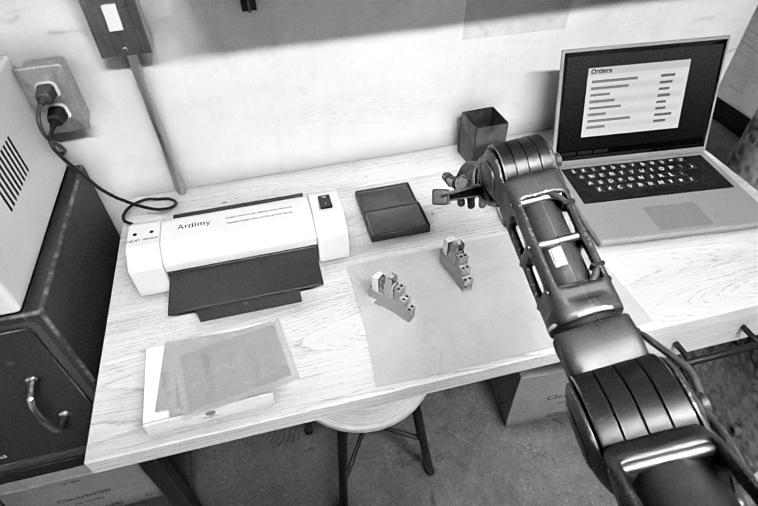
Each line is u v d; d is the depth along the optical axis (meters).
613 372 0.389
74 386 0.815
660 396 0.360
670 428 0.351
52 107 0.824
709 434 0.322
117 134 0.934
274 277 0.806
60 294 0.755
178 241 0.813
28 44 0.801
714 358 0.814
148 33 0.818
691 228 0.894
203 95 0.923
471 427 1.432
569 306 0.438
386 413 0.992
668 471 0.315
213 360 0.706
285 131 1.012
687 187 0.975
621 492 0.314
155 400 0.671
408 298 0.766
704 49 0.963
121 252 0.914
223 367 0.698
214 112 0.950
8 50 0.800
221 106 0.945
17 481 1.052
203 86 0.912
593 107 0.987
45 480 1.051
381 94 1.007
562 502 1.284
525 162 0.505
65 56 0.826
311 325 0.786
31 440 0.885
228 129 0.980
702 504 0.288
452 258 0.821
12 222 0.700
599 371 0.399
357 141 1.068
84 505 1.144
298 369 0.731
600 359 0.411
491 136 1.019
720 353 0.817
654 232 0.889
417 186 1.027
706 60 0.973
